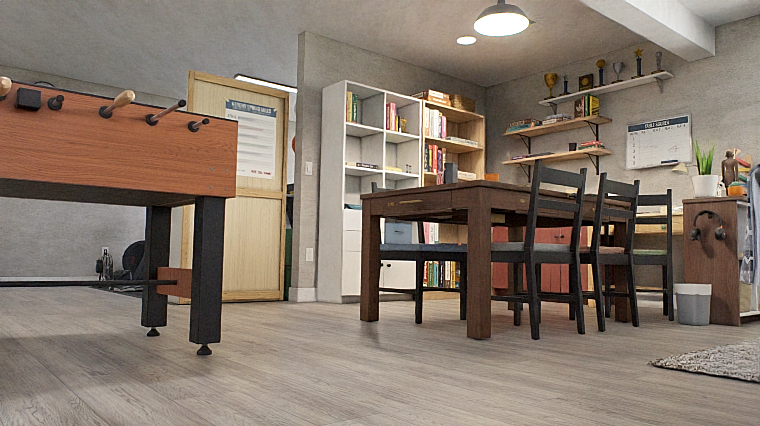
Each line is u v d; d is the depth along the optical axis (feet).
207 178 6.917
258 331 9.280
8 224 19.410
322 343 8.101
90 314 11.432
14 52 18.262
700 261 11.884
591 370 6.427
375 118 16.593
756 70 14.206
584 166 17.744
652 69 16.251
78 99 6.043
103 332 8.842
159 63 19.070
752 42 14.311
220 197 7.116
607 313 12.637
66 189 6.569
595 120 16.989
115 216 21.607
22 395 4.856
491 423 4.264
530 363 6.801
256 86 15.460
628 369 6.526
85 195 7.208
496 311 13.710
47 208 20.175
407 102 17.370
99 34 16.641
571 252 9.758
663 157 15.836
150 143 6.501
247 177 15.241
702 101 15.153
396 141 17.652
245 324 10.205
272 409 4.549
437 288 11.941
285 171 15.923
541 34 16.077
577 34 16.032
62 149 5.926
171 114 6.670
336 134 15.607
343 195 15.241
